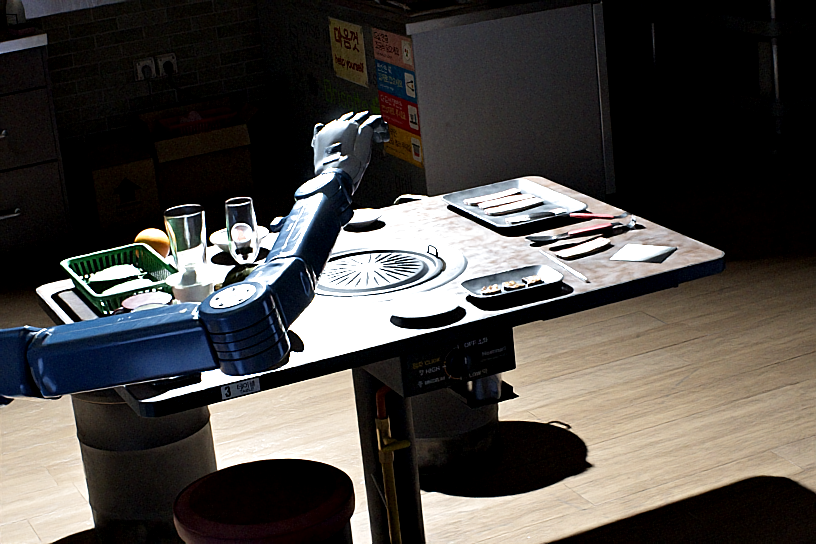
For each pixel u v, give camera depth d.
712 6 7.112
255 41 7.151
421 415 4.268
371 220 3.832
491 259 3.556
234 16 7.085
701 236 5.929
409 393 3.215
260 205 6.833
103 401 3.899
